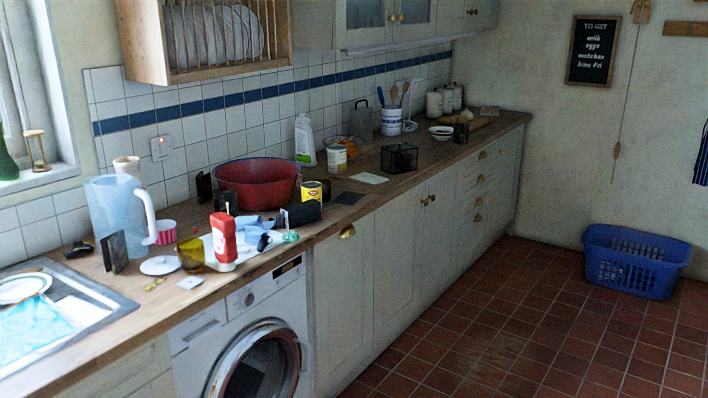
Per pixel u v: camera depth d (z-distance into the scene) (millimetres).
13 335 1287
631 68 3172
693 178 3169
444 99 3571
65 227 1739
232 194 1916
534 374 2533
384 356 2658
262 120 2386
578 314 3001
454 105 3708
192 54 1768
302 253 1907
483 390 2432
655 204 3366
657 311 3029
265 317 1820
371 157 2669
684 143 3179
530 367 2580
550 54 3456
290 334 1871
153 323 1339
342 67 2794
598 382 2481
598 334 2827
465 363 2608
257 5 1952
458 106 3717
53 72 1644
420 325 2904
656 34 3097
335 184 2298
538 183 3751
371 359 2611
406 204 2454
